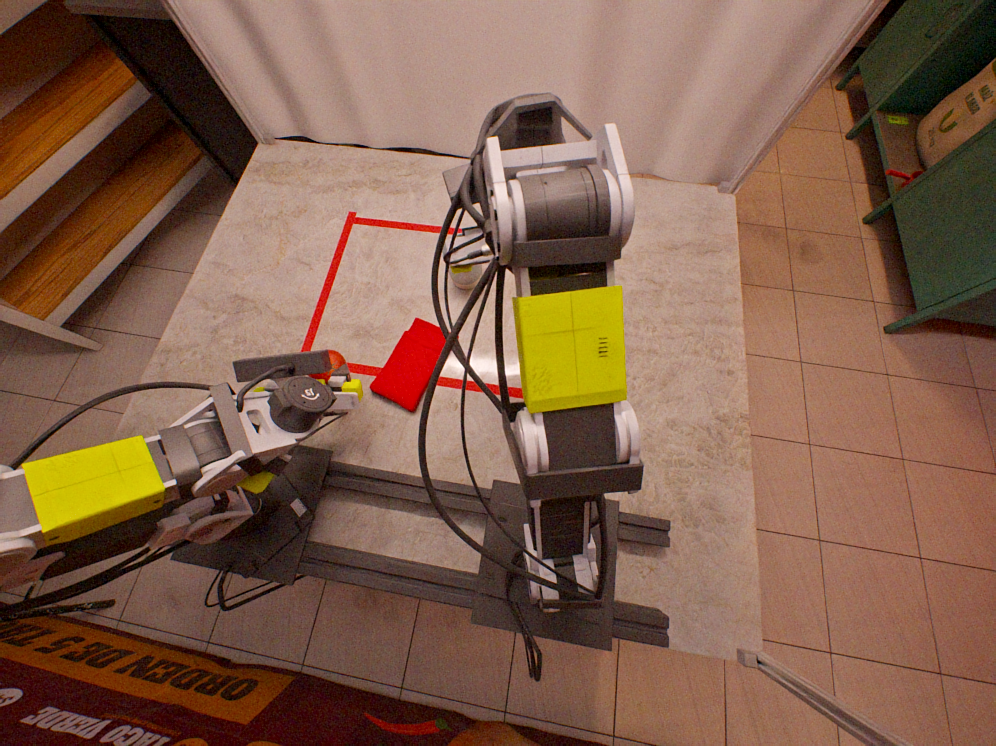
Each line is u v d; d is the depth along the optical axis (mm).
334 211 832
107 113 1283
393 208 830
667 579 576
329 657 1195
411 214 823
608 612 524
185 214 1816
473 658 1185
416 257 785
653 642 516
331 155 889
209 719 901
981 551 1247
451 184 350
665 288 746
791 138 1884
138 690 954
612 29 595
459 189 291
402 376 670
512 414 349
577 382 235
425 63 695
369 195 845
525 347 228
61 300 1386
